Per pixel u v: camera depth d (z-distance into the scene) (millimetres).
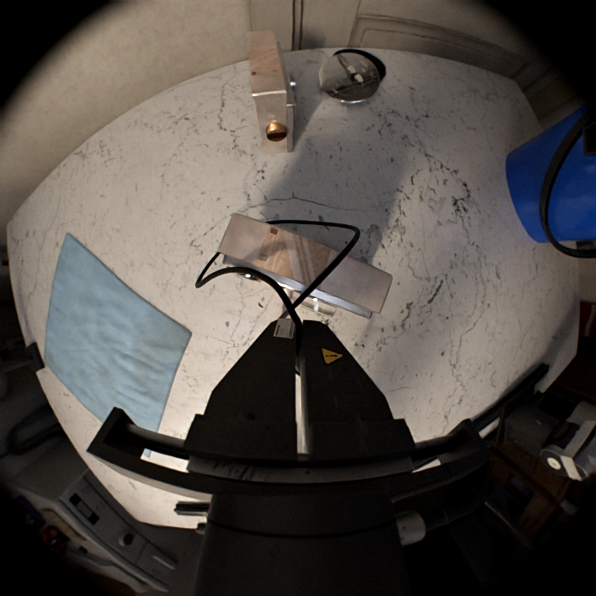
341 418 65
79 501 235
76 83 111
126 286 218
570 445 114
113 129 190
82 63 92
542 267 247
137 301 221
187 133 202
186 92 192
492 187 227
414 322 241
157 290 223
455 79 201
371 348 242
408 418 257
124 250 215
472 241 235
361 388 78
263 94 117
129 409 235
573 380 443
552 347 271
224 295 227
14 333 449
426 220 229
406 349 244
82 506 233
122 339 225
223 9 115
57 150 186
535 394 278
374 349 242
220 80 193
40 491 191
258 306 230
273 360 89
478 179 225
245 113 204
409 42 205
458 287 240
